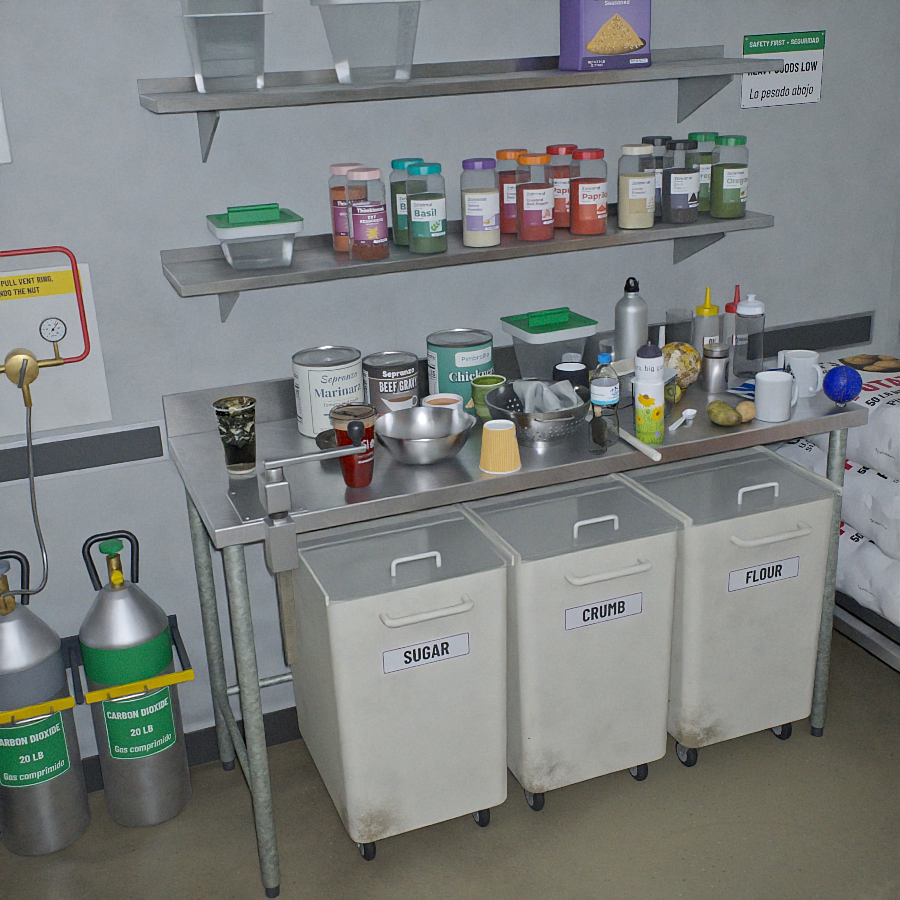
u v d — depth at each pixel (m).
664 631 2.680
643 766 2.857
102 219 2.536
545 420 2.431
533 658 2.570
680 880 2.564
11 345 2.535
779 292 3.249
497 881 2.583
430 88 2.445
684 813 2.773
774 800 2.806
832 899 2.496
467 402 2.751
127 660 2.641
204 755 3.031
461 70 2.711
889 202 3.290
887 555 2.893
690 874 2.580
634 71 2.602
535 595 2.513
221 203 2.617
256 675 2.382
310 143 2.648
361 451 2.232
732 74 2.727
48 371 2.580
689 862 2.616
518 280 2.945
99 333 2.608
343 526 2.674
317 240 2.711
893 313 3.392
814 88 3.082
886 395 2.913
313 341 2.796
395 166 2.644
